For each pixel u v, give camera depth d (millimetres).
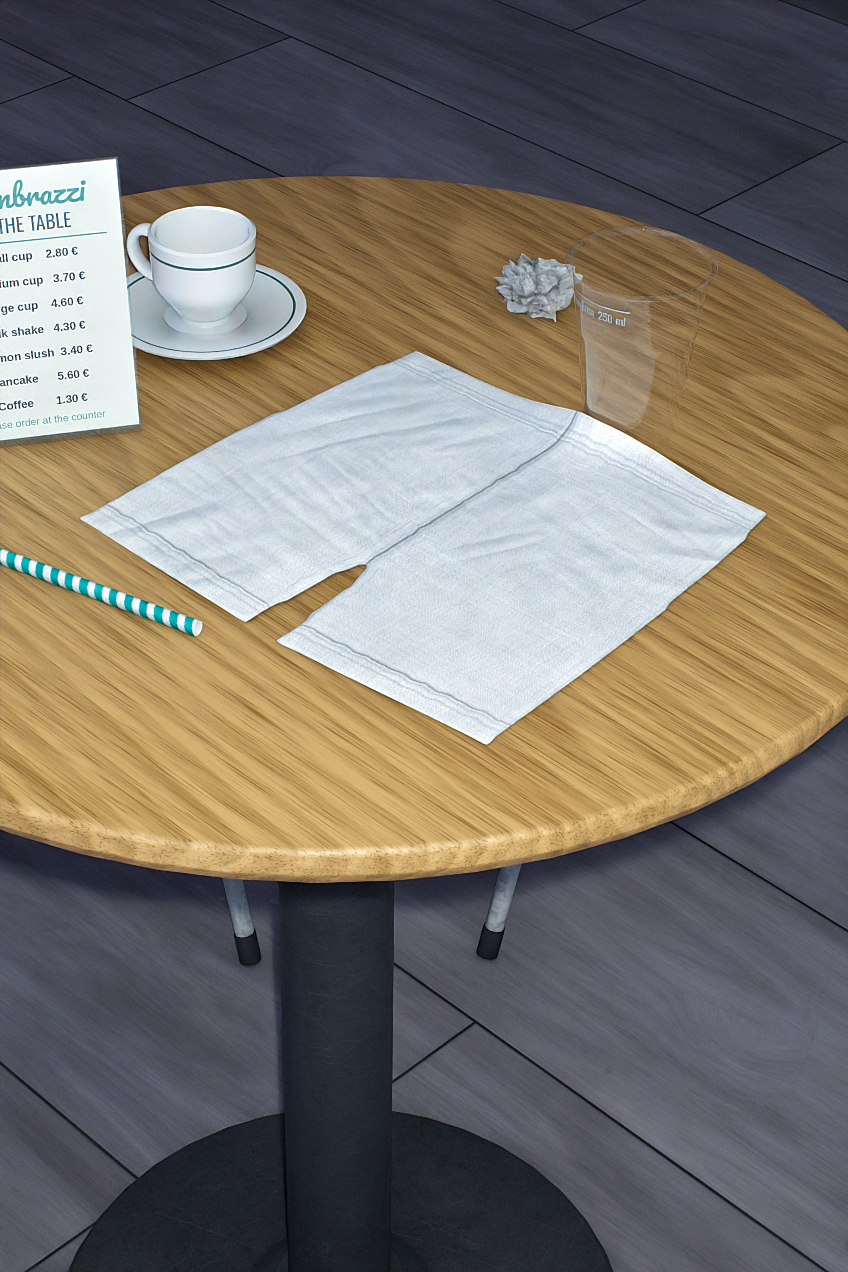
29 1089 2029
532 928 2185
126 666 1245
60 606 1283
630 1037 2085
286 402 1441
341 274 1560
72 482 1373
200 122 3420
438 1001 2114
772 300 1542
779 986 2134
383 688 1230
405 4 3742
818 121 3451
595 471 1385
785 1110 2024
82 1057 2058
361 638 1262
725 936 2181
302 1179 1715
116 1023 2089
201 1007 2105
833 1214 1940
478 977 2137
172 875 2232
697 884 2233
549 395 1451
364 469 1382
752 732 1211
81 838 1156
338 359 1480
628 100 3494
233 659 1251
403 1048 2071
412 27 3677
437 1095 2031
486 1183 1935
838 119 3456
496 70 3565
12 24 3664
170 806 1162
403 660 1248
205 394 1447
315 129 3409
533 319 1520
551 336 1504
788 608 1291
